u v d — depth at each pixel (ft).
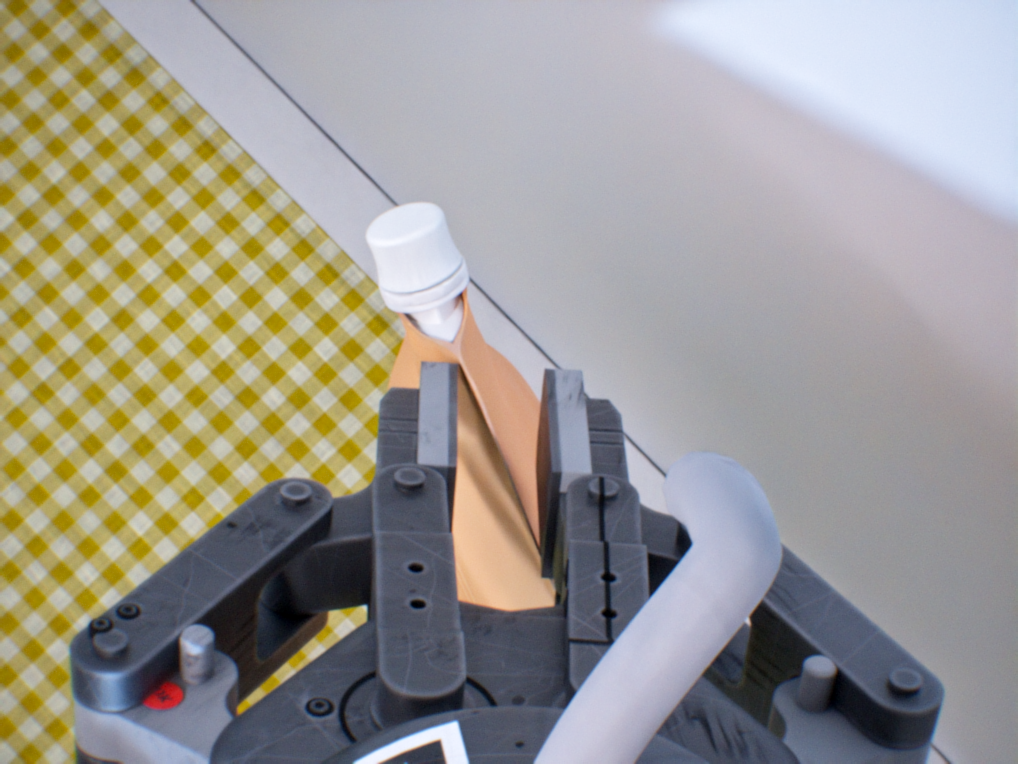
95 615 2.727
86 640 0.983
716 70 1.686
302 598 1.110
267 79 2.888
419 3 2.144
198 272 2.825
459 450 1.319
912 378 1.859
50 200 2.824
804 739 1.002
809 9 1.475
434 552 1.040
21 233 2.812
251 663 1.071
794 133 1.660
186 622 1.002
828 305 1.887
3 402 2.767
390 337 2.833
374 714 0.956
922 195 1.561
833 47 1.491
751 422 2.346
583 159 2.115
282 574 1.102
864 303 1.815
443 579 1.022
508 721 0.832
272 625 1.109
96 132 2.848
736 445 2.462
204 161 2.854
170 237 2.830
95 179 2.835
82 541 2.743
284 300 2.829
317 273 2.840
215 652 1.023
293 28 2.600
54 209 2.822
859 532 2.337
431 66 2.276
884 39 1.421
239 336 2.814
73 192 2.829
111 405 2.780
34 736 2.690
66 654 2.714
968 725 2.585
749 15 1.560
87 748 0.992
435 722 0.837
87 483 2.758
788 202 1.779
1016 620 2.132
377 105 2.567
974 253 1.564
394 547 1.041
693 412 2.500
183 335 2.807
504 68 2.092
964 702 2.520
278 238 2.844
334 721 0.954
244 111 2.876
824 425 2.152
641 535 1.125
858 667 1.014
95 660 0.971
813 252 1.820
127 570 2.742
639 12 1.719
